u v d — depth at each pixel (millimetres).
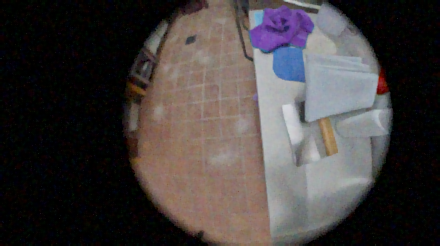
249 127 1121
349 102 216
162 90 1220
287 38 304
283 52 310
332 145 237
